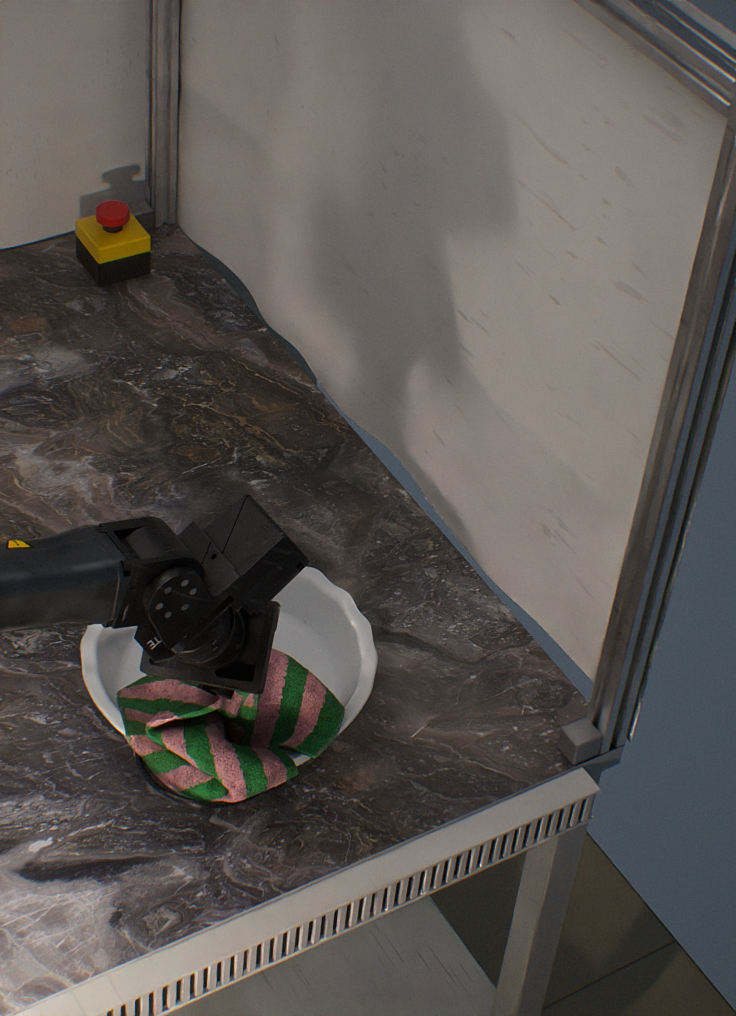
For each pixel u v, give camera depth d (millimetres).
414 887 1625
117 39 2150
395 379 1957
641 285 1526
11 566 1250
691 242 1454
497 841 1653
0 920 1534
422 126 1755
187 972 1515
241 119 2097
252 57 2027
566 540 1748
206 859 1596
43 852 1588
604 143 1507
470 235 1729
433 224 1793
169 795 1569
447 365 1840
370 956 2131
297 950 1586
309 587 1761
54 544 1288
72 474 1949
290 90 1958
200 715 1604
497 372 1753
